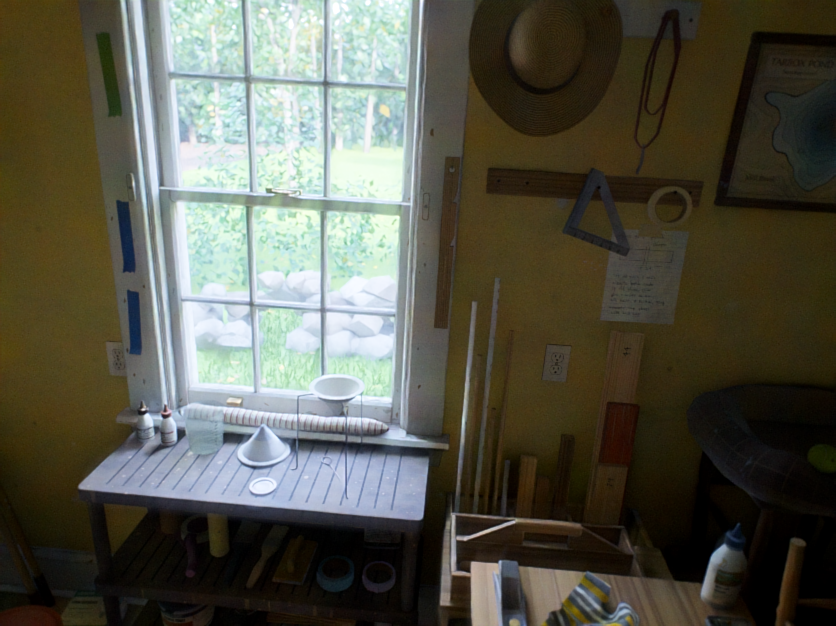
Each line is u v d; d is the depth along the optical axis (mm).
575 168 1494
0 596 2061
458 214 1537
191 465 1629
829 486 1226
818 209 1468
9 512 1914
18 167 1599
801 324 1588
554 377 1688
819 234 1505
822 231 1502
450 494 1761
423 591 1970
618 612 1084
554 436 1758
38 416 1869
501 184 1502
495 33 1347
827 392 1562
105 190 1583
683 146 1458
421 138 1479
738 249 1533
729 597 1153
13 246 1679
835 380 1634
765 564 1732
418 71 1450
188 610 1778
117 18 1435
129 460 1635
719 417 1413
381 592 1635
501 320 1647
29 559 1966
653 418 1714
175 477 1574
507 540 1418
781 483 1230
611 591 1195
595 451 1677
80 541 2031
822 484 1223
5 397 1854
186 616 1786
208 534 1775
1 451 1926
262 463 1641
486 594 1169
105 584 1611
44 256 1682
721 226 1516
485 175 1516
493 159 1501
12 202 1634
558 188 1495
